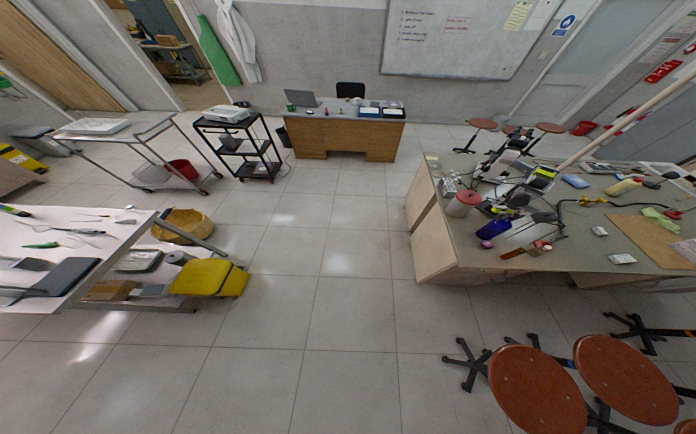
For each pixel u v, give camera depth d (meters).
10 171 2.043
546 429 0.749
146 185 2.096
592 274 1.503
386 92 3.311
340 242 1.899
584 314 1.536
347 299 1.544
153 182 2.132
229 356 1.276
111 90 3.329
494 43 2.677
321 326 1.412
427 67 2.954
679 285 1.289
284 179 2.507
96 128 1.664
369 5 2.399
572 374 1.281
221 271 1.275
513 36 2.606
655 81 2.843
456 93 3.291
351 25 2.568
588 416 1.123
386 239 1.943
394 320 1.456
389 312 1.492
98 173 2.448
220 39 2.740
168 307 1.225
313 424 1.088
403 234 1.992
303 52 2.846
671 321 1.526
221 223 1.998
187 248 1.591
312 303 1.514
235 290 1.440
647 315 1.549
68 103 3.536
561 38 2.620
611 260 0.979
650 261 0.986
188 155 2.785
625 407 0.802
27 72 3.091
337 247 1.860
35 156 2.567
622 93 3.212
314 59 2.919
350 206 2.230
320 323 1.424
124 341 1.308
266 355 1.287
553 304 1.579
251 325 1.399
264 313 1.454
